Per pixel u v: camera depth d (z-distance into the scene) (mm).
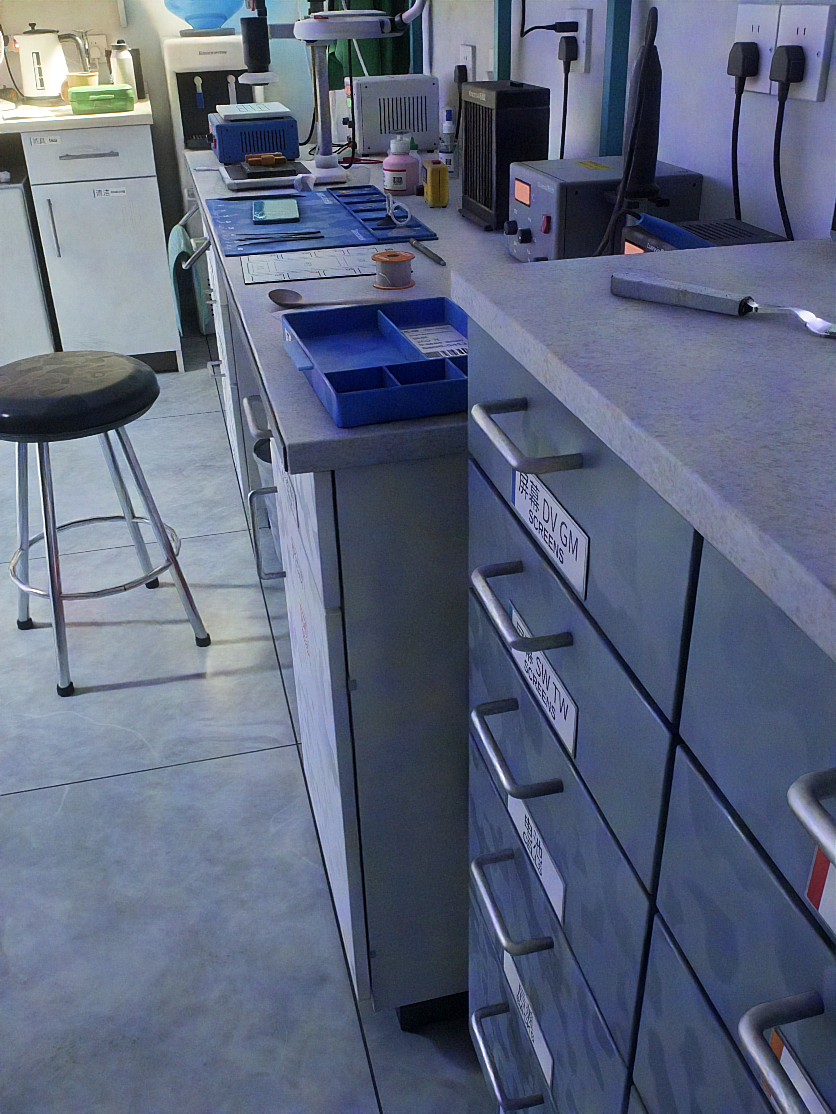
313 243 1419
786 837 391
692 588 445
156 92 3580
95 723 1754
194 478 2629
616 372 512
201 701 1801
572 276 682
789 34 1018
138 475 1793
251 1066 1183
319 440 809
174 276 1822
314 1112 1132
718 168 1203
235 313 1183
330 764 1059
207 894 1414
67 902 1406
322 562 875
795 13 1003
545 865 719
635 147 1073
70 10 3398
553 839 696
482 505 753
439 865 1084
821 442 429
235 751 1680
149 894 1416
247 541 2320
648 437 440
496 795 837
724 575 411
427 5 2291
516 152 1412
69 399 1627
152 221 3098
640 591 495
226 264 1341
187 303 3954
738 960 446
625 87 1358
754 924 427
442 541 892
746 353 534
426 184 1637
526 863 774
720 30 1154
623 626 522
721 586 414
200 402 3115
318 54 1836
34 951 1334
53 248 3066
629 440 458
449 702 980
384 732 979
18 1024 1238
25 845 1503
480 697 843
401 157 1726
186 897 1410
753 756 408
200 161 2185
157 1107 1141
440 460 854
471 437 756
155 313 3231
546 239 1180
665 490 430
